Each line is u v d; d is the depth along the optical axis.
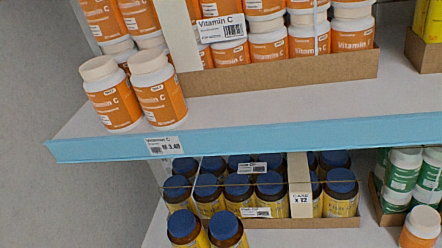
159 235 0.630
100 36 0.381
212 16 0.348
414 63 0.369
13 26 0.470
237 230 0.491
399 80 0.353
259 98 0.383
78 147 0.386
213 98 0.407
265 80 0.389
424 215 0.446
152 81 0.322
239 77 0.391
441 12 0.310
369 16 0.335
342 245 0.531
